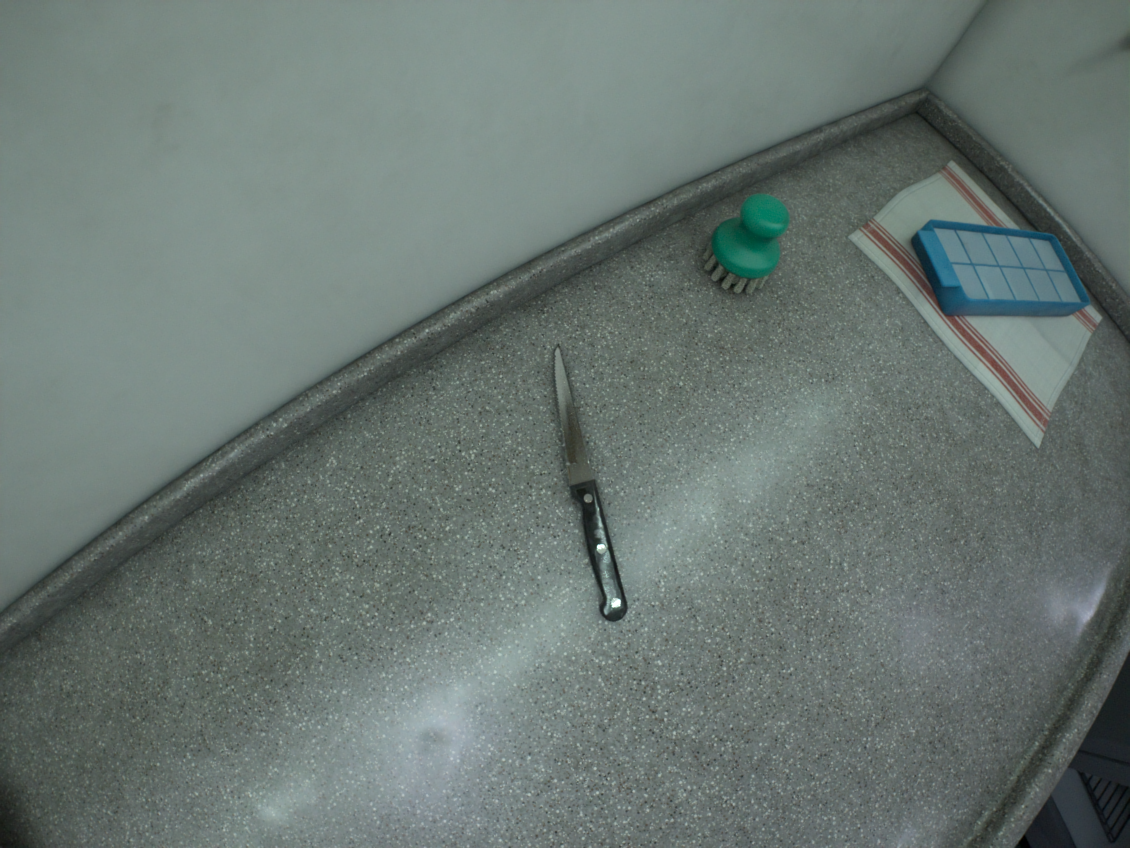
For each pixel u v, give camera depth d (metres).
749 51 0.269
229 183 0.154
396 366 0.323
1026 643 0.302
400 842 0.240
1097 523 0.341
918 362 0.378
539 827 0.250
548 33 0.184
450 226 0.260
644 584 0.304
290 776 0.246
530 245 0.327
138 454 0.231
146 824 0.221
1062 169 0.410
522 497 0.317
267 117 0.143
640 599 0.301
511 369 0.347
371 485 0.312
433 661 0.279
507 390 0.341
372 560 0.296
